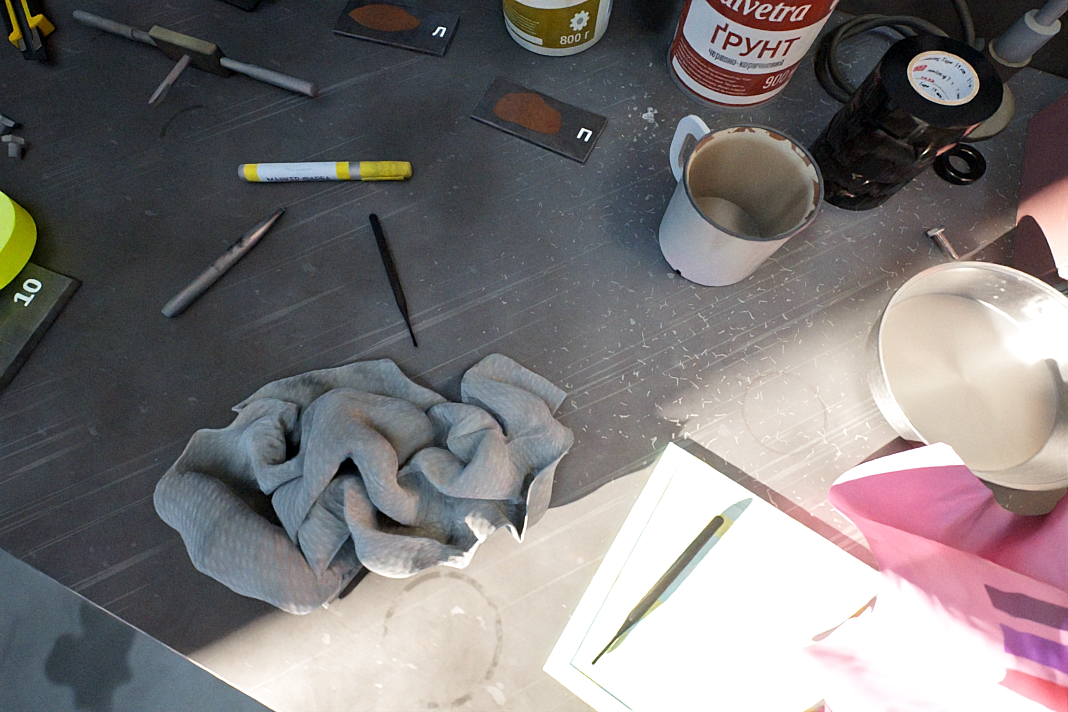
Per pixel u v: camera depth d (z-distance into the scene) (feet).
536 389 1.095
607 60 1.419
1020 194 1.258
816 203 0.966
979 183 1.275
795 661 0.936
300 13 1.492
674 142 1.170
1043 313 1.063
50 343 1.167
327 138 1.345
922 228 1.236
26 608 3.633
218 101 1.390
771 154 1.060
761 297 1.182
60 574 1.009
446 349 1.151
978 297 1.123
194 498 0.903
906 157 1.049
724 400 1.105
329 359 1.147
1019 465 1.015
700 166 1.115
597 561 1.004
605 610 0.967
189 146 1.342
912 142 1.011
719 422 1.090
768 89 1.289
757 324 1.161
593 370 1.131
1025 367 1.081
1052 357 1.073
